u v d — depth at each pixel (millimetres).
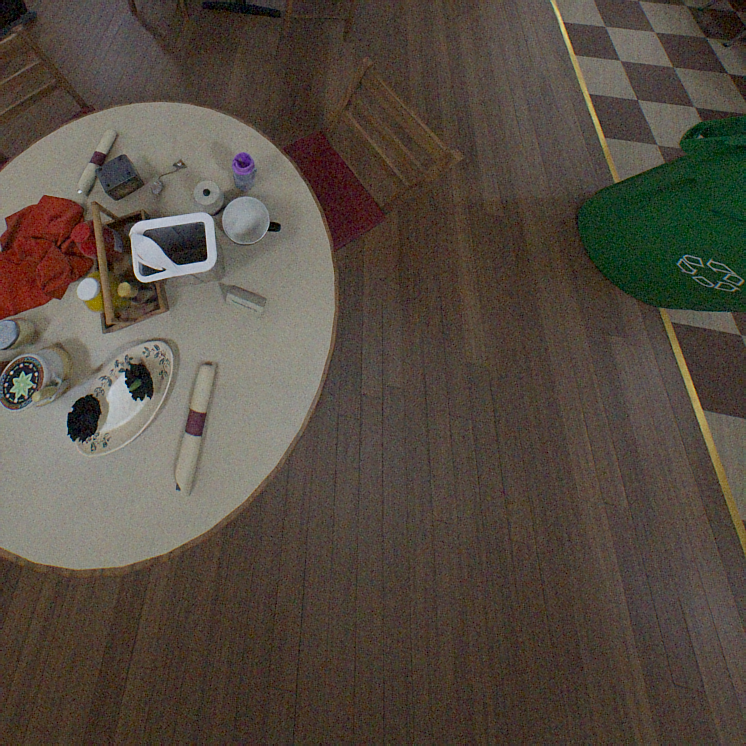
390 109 1042
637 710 979
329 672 1018
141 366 729
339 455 1253
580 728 966
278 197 952
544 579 1101
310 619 1068
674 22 2282
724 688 995
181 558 1134
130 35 2291
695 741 953
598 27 2269
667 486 1202
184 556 1136
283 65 2149
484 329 1440
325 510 1184
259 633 1056
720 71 2079
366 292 1515
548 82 2056
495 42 2217
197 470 681
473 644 1040
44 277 827
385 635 1050
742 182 1051
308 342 784
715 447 1248
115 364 754
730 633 1043
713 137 1141
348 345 1419
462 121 1933
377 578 1107
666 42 2197
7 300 814
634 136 1872
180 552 627
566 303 1483
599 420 1291
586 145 1850
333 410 1316
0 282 828
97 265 821
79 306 826
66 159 1017
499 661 1024
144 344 766
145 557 624
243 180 889
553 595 1085
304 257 874
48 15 2396
